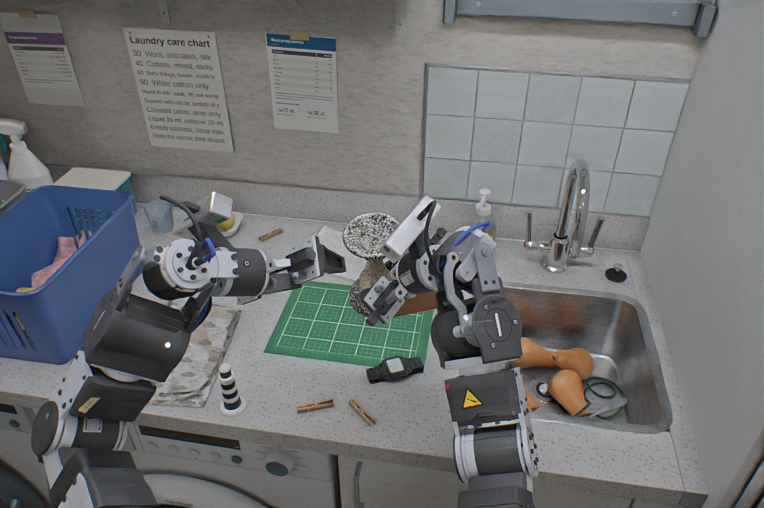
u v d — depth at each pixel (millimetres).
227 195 1491
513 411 632
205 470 1168
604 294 1263
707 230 1004
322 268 674
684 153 1156
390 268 864
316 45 1246
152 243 1412
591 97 1208
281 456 1069
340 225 1475
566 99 1219
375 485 1090
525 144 1290
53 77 1394
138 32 1292
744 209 873
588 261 1358
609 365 1326
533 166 1317
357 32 1219
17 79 1417
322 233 1437
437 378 1076
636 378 1180
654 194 1306
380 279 782
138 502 577
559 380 1211
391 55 1235
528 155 1303
